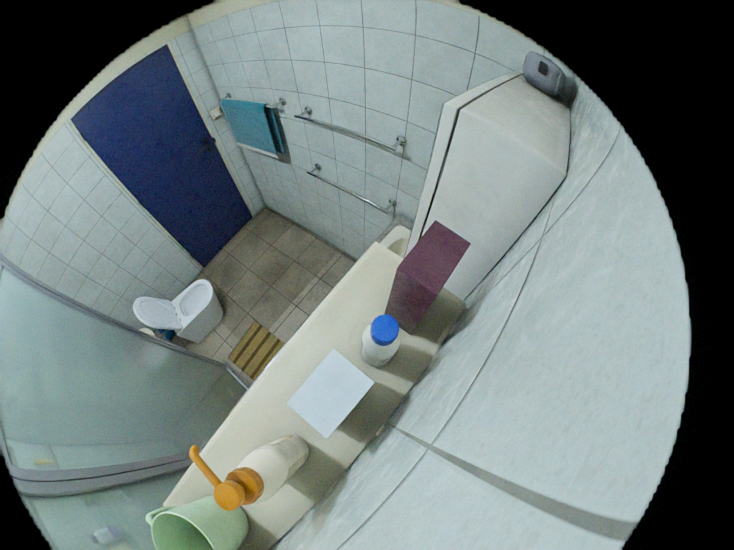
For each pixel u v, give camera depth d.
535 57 0.142
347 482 0.282
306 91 0.877
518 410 0.080
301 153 1.363
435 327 0.395
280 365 0.398
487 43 0.278
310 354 0.399
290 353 0.402
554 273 0.114
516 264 0.222
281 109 1.075
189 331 1.872
